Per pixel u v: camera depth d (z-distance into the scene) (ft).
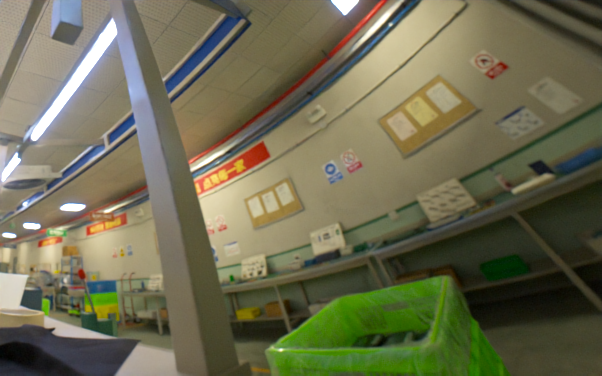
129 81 1.267
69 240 25.072
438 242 3.216
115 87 10.096
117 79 9.805
